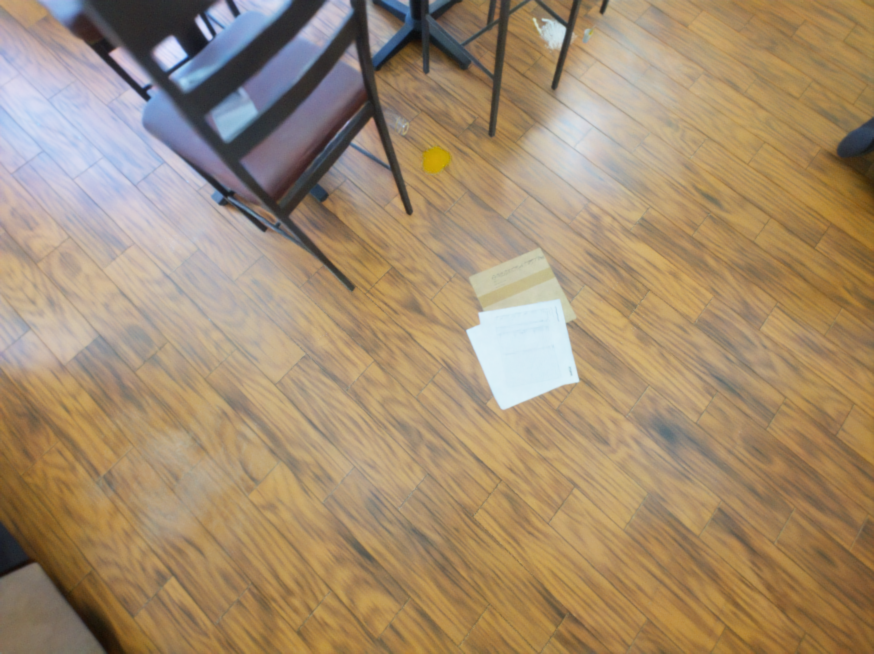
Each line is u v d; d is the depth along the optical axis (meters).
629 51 1.298
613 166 1.183
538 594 0.887
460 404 0.991
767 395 1.016
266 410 0.976
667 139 1.212
